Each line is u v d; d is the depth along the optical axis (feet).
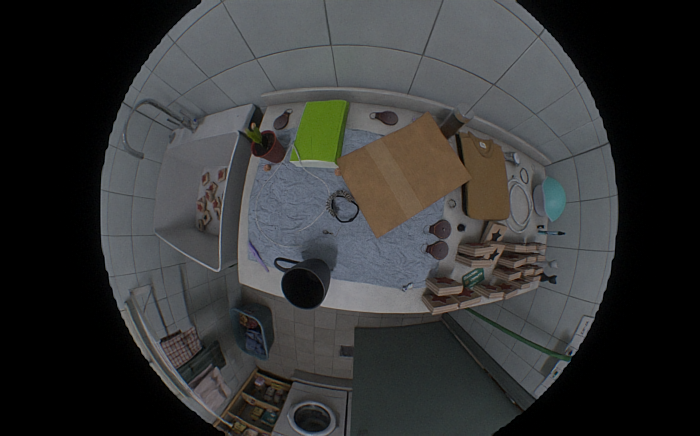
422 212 1.158
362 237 1.147
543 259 0.894
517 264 0.899
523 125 0.901
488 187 1.076
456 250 1.139
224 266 1.160
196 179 2.071
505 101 0.771
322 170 1.181
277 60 0.773
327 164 1.098
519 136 1.086
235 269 3.648
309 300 0.850
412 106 1.160
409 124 1.167
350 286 1.124
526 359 0.696
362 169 1.162
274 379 3.190
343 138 1.197
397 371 2.045
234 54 0.578
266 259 1.132
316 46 0.698
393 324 3.738
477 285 1.090
